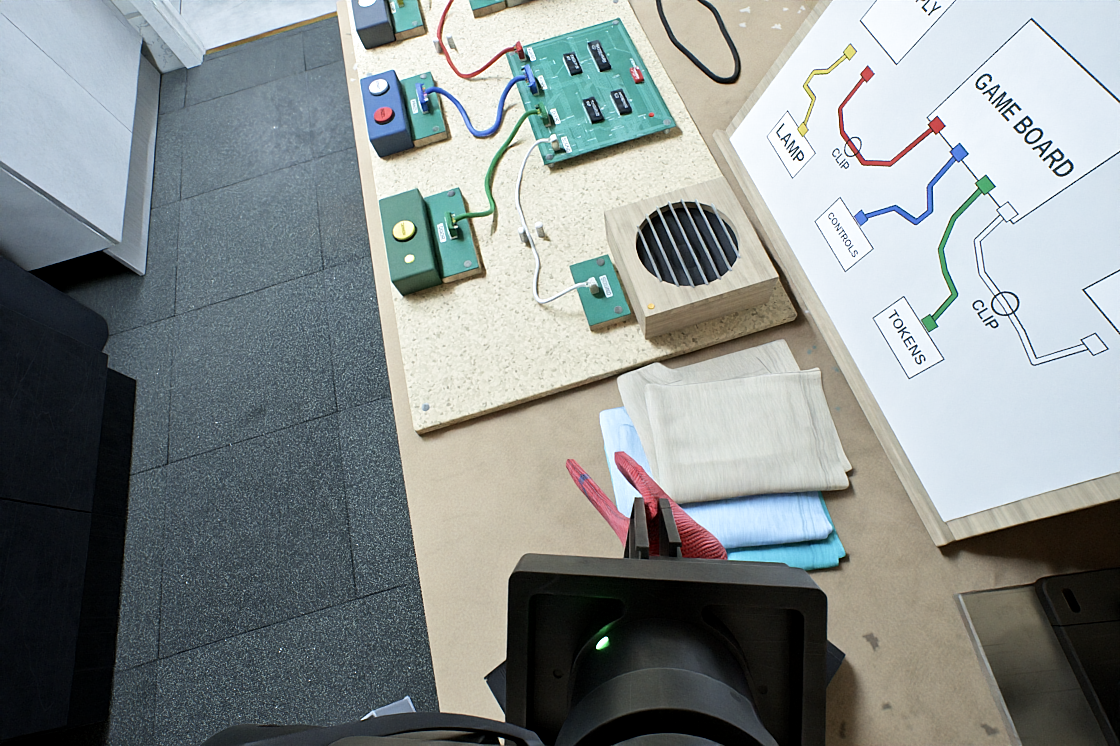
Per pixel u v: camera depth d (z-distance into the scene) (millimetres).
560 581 178
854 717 385
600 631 176
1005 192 371
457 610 445
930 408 422
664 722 123
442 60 708
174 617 1358
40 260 1673
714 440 456
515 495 478
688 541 279
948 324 407
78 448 1351
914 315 429
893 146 437
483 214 571
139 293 1804
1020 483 372
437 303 554
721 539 424
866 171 458
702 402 480
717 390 484
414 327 546
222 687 1279
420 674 1241
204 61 2283
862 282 467
